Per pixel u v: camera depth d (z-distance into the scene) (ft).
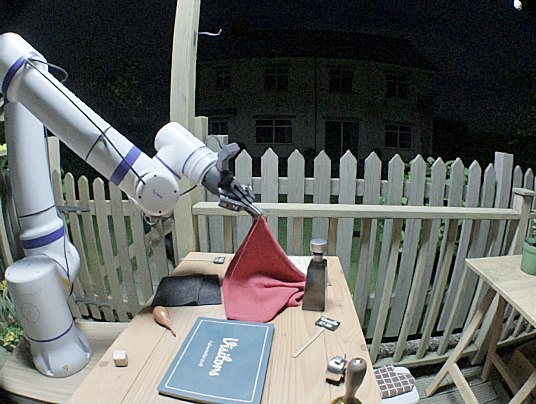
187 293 2.493
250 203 2.446
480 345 3.785
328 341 1.922
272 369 1.649
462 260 4.515
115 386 1.327
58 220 2.163
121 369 1.488
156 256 4.660
